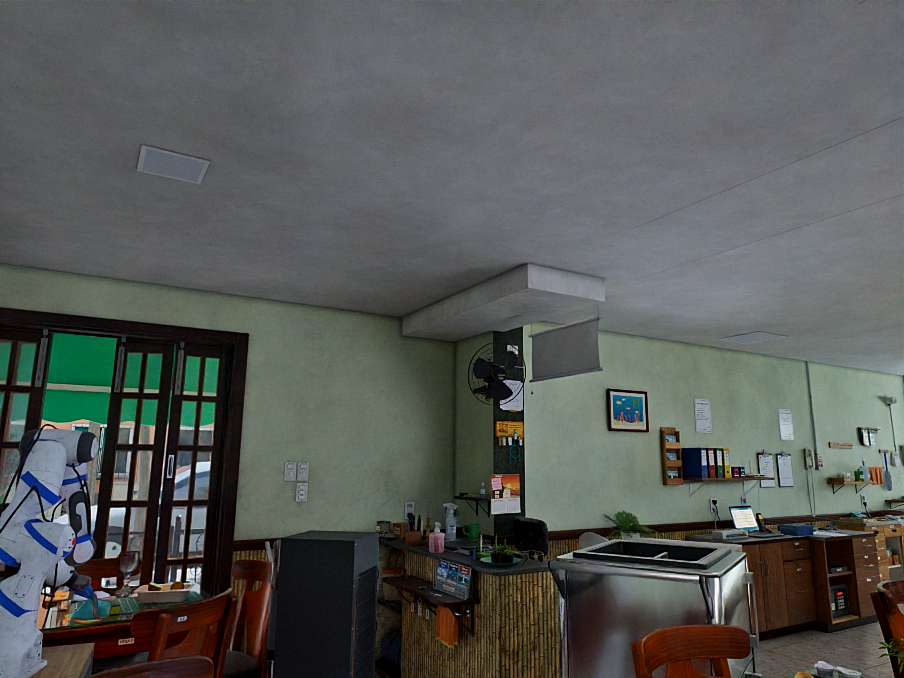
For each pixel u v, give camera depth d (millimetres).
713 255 3263
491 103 1894
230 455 3943
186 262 3457
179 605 2100
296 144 2151
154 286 3896
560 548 4568
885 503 6938
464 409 4736
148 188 2512
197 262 3455
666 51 1647
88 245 3193
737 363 6002
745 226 2861
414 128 2039
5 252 3314
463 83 1794
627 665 2204
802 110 1917
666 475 5196
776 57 1667
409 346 4744
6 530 1751
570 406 4846
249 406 4068
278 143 2145
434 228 2918
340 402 4390
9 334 3551
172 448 3879
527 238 3039
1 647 1649
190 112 1957
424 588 3391
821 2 1468
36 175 2404
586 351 3789
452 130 2051
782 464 6075
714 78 1761
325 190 2516
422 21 1543
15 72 1761
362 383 4498
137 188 2513
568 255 3282
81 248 3240
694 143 2121
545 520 4546
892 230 2894
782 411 6238
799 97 1849
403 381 4669
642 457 5150
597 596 2302
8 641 1668
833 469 6531
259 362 4148
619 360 5200
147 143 2153
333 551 2542
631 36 1591
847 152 2173
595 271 3556
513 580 3070
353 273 3634
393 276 3685
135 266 3537
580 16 1521
